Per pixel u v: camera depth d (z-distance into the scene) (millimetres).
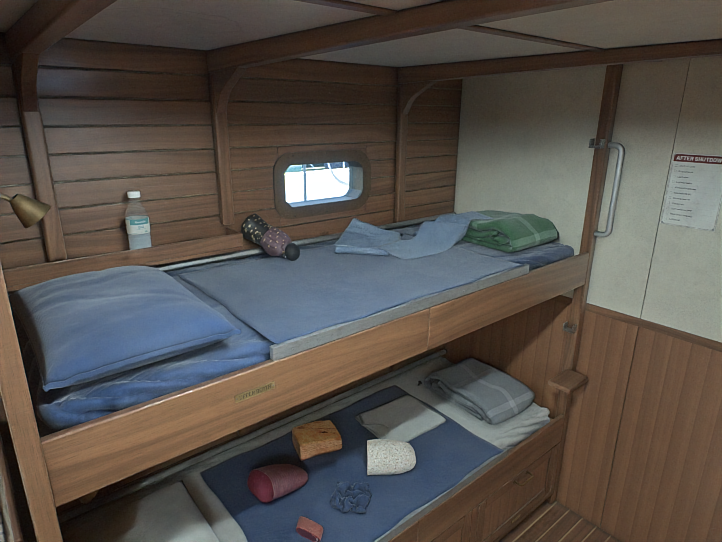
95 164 1422
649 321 1874
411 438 1952
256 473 1627
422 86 1977
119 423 889
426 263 1688
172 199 1587
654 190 1778
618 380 2014
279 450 1893
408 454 1741
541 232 1904
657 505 1987
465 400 2149
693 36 1189
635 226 1851
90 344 909
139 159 1495
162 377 983
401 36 943
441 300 1418
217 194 1681
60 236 1383
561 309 2151
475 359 2423
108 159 1441
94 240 1468
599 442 2131
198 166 1616
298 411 2154
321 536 1494
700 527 1875
